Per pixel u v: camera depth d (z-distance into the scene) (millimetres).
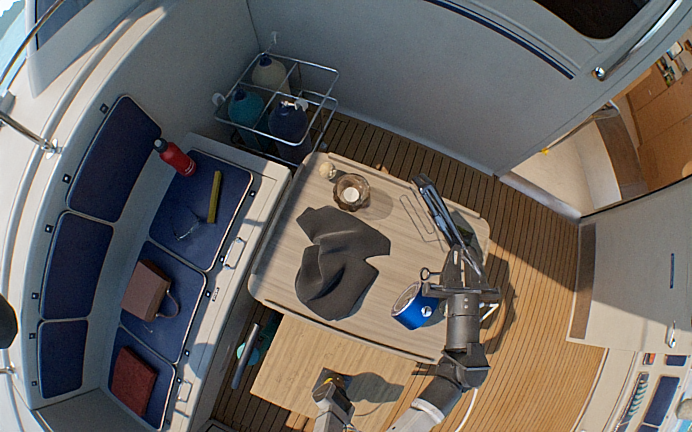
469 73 906
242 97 1030
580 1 338
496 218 1407
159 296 748
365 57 1074
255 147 1347
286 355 636
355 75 1219
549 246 1371
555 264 1340
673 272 467
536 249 1364
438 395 287
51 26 357
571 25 439
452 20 710
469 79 936
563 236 1390
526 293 1294
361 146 1490
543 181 1492
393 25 844
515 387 1135
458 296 382
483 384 1153
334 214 655
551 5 427
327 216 658
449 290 396
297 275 629
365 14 838
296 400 601
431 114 1268
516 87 837
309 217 655
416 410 282
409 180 1447
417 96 1187
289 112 1017
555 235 1391
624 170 1224
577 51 505
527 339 1219
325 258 630
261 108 1111
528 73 741
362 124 1528
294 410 592
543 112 863
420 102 1219
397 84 1166
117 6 548
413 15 762
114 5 533
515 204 1434
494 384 1150
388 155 1481
